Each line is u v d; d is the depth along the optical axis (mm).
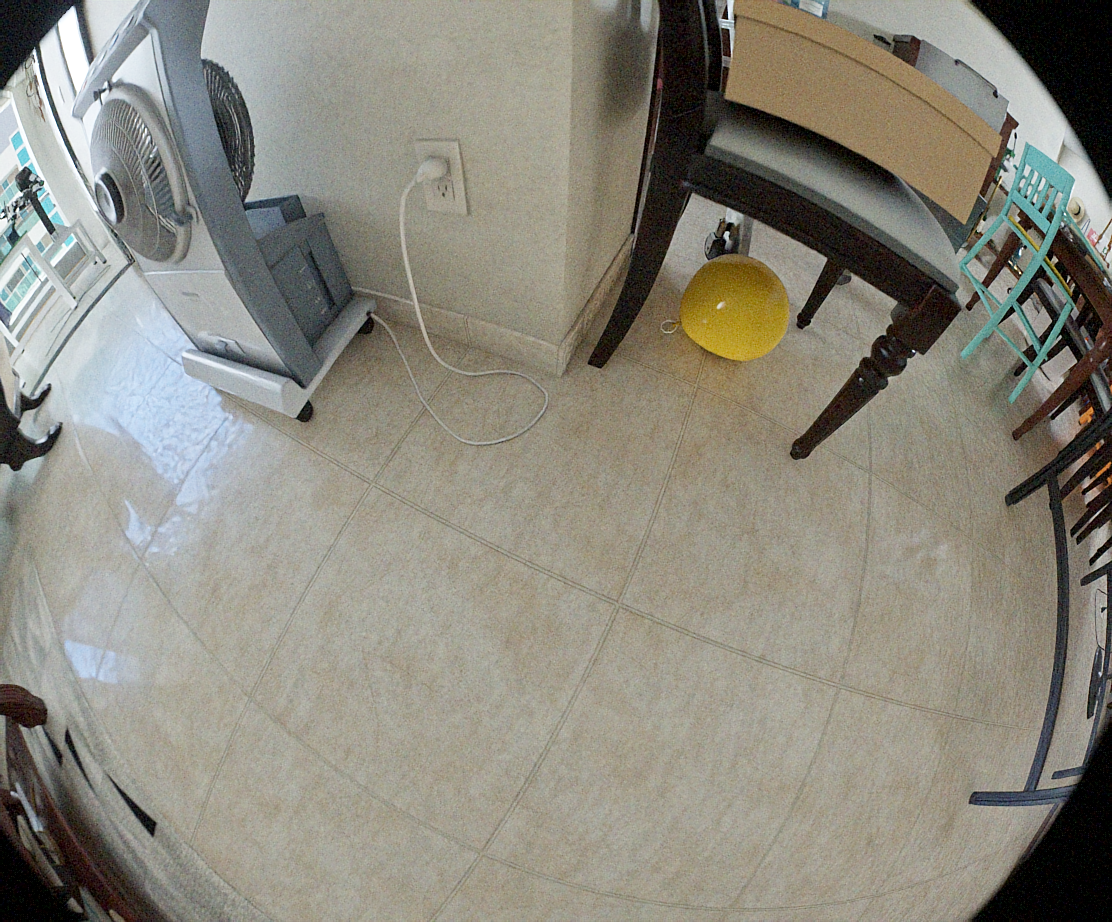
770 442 638
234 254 382
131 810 278
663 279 841
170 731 403
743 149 285
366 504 608
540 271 529
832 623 484
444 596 541
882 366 365
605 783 411
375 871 335
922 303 266
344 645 506
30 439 610
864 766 353
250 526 592
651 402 680
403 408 689
